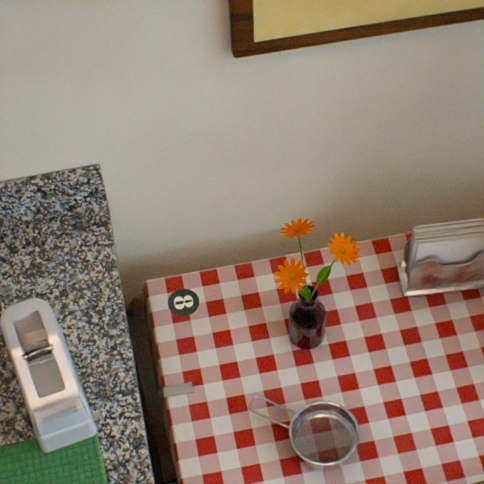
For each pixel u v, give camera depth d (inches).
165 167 57.52
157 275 65.89
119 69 50.84
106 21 48.19
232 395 57.38
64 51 49.19
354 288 60.72
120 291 55.13
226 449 55.73
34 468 49.95
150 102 53.14
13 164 54.92
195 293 60.77
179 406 57.12
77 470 49.85
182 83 52.47
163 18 48.72
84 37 48.72
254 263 61.79
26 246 56.76
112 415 51.42
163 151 56.40
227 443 55.91
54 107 52.09
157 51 50.36
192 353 58.79
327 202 63.03
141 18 48.45
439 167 62.31
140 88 52.18
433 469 54.81
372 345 58.75
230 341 59.13
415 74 55.20
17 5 46.39
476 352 58.33
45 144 54.15
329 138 58.17
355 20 50.01
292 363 58.30
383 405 56.82
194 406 57.10
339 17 49.65
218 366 58.33
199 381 57.88
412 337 58.94
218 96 53.74
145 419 70.31
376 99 56.25
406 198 64.25
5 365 53.00
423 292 60.22
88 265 56.01
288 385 57.61
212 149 57.04
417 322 59.43
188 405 57.14
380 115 57.39
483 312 59.65
